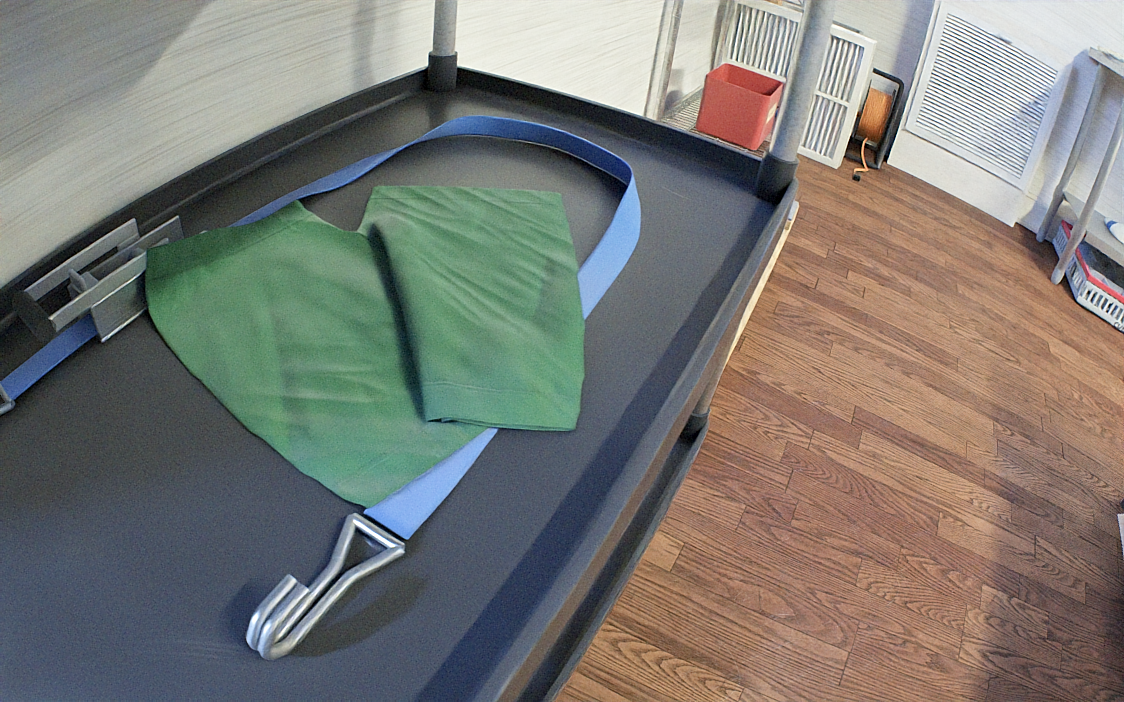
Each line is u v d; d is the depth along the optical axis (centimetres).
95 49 38.0
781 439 105.6
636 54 140.8
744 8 182.5
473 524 29.8
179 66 46.8
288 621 24.3
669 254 48.9
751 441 104.7
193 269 40.2
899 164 214.7
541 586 27.7
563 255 46.8
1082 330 149.9
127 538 26.1
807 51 48.4
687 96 190.5
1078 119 165.5
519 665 22.4
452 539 29.1
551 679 56.1
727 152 61.0
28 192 38.0
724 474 98.9
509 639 25.6
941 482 100.3
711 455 101.7
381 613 25.8
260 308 39.3
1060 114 169.9
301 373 35.5
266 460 31.0
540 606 24.4
